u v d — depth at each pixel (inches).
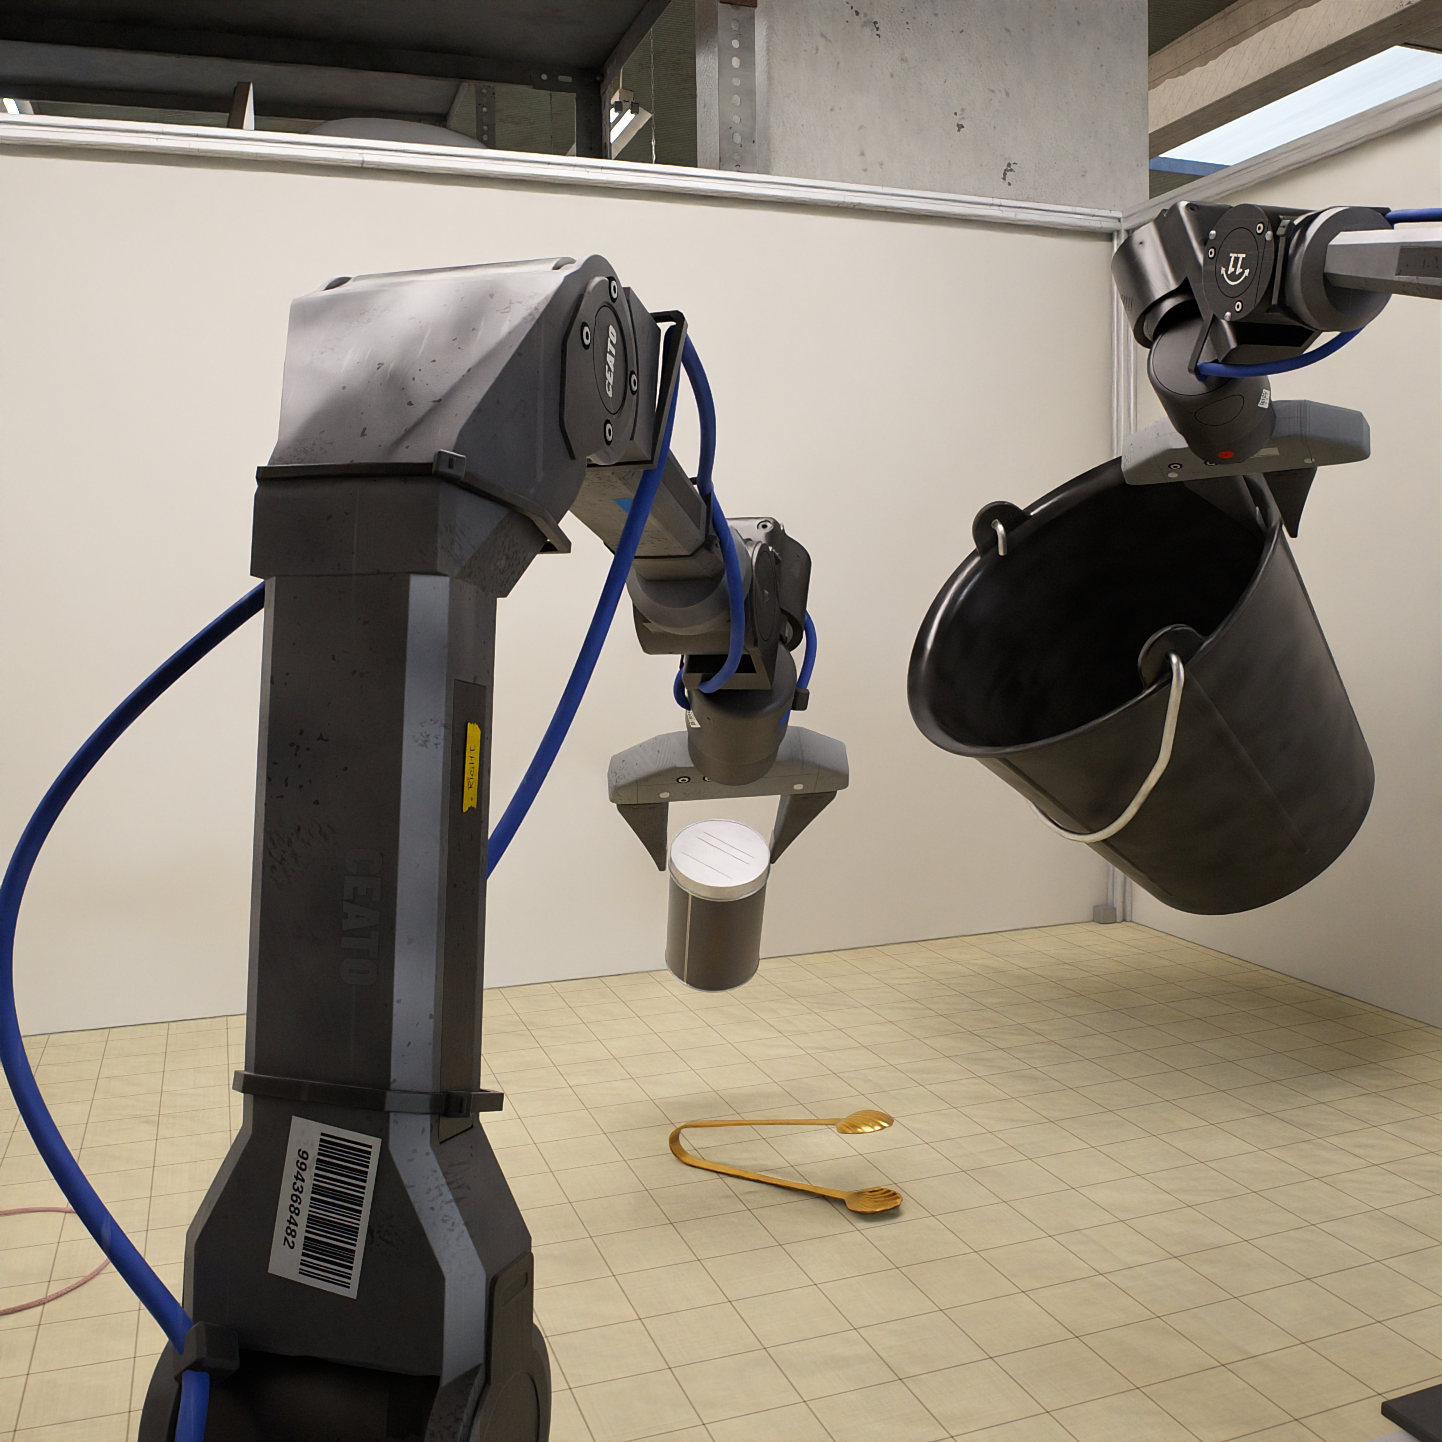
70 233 44.87
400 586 12.69
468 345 13.70
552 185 50.17
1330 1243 30.25
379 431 13.25
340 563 12.84
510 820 16.58
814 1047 44.49
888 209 54.47
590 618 51.94
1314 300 24.41
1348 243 23.46
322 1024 12.56
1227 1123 37.36
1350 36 200.96
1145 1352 26.09
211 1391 12.45
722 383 52.98
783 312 53.60
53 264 44.77
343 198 47.73
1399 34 199.87
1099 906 60.41
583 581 51.74
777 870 55.35
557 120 270.94
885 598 56.05
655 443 16.97
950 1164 35.13
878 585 55.89
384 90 124.40
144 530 46.40
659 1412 24.49
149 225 45.68
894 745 56.70
